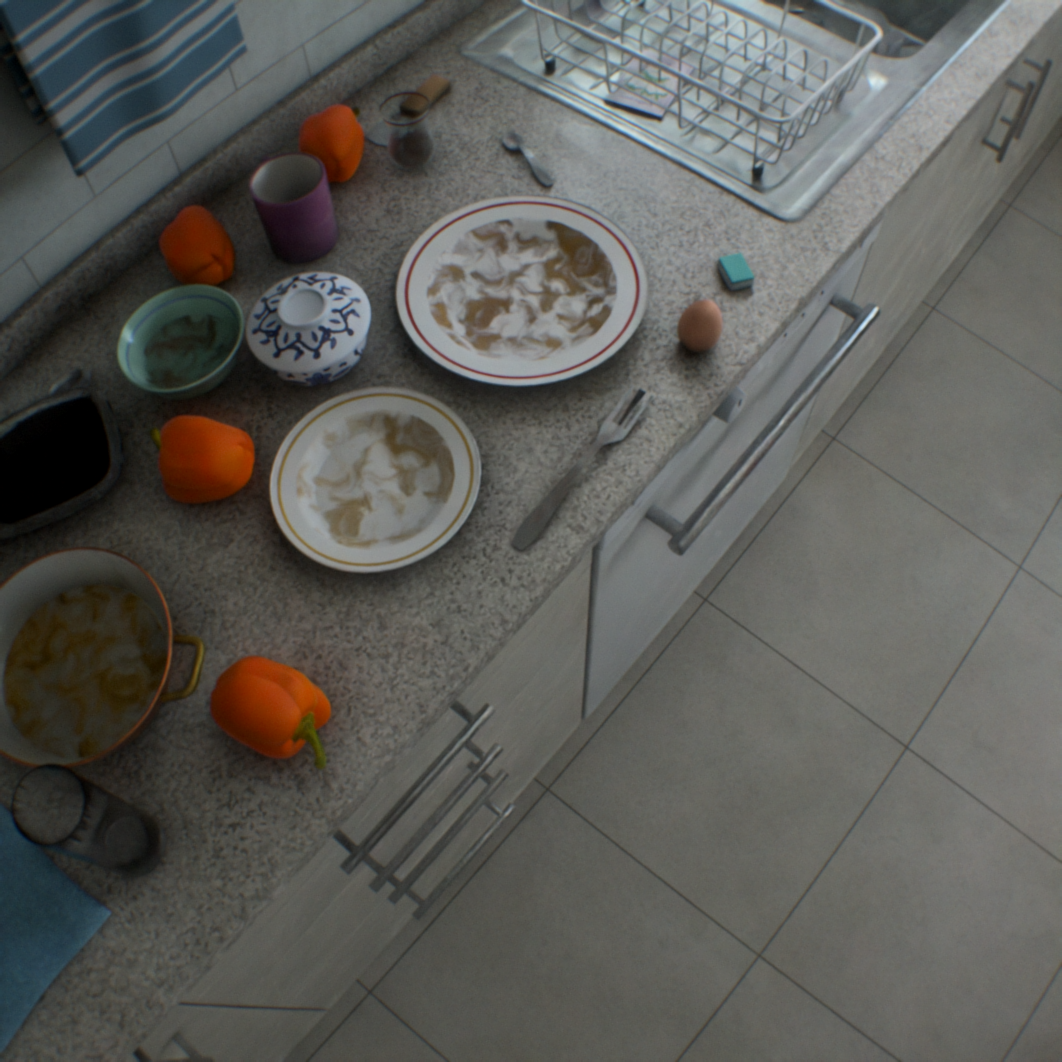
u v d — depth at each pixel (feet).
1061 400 6.516
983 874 5.167
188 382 3.148
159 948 2.402
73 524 2.957
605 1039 4.897
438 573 2.843
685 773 5.511
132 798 2.579
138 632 2.775
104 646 2.756
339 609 2.805
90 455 2.976
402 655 2.739
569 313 3.212
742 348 3.151
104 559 2.768
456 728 3.345
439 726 3.169
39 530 2.953
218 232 3.195
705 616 5.916
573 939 5.136
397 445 3.010
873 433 6.433
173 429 2.805
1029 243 7.165
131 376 2.974
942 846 5.252
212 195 3.522
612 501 2.924
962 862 5.205
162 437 2.816
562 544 2.869
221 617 2.805
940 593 5.920
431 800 3.674
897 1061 4.757
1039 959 4.935
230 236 3.453
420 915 4.162
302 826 2.539
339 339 2.951
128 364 3.023
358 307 3.007
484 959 5.104
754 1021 4.901
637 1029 4.913
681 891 5.225
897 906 5.123
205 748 2.638
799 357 4.194
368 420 3.027
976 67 3.795
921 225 4.802
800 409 3.798
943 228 5.435
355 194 3.515
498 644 2.781
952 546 6.056
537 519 2.882
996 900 5.098
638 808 5.435
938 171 4.374
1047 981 4.877
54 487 2.933
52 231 3.078
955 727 5.549
